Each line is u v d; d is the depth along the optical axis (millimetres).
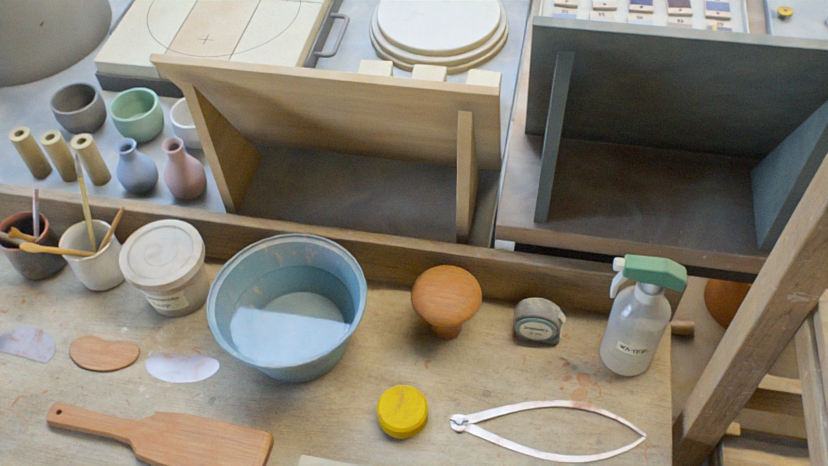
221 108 1120
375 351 1105
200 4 1441
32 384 1098
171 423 1027
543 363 1080
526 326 1067
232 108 1112
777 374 1596
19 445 1041
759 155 1091
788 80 836
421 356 1096
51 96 1398
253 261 1091
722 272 1096
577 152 1138
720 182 1088
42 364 1118
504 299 1149
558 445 1004
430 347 1104
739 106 928
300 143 1246
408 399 1023
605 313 1126
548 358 1084
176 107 1268
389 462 1001
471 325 1124
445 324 1023
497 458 997
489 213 1177
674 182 1092
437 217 1177
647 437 1005
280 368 961
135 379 1095
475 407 1043
